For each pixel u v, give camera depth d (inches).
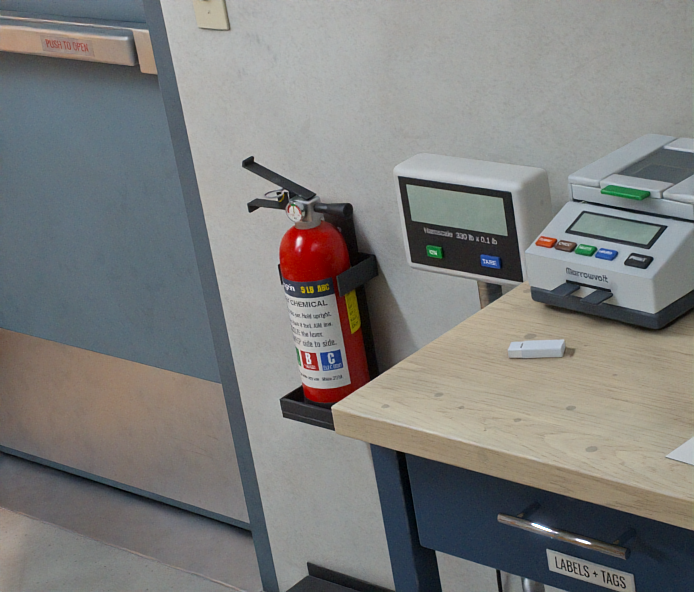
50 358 156.95
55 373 157.33
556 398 82.60
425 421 82.55
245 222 125.68
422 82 110.38
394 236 116.88
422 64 109.83
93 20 135.72
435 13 107.69
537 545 82.30
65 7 137.92
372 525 129.24
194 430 147.66
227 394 134.24
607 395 82.12
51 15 138.97
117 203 142.95
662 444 77.47
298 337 118.98
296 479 132.81
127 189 141.49
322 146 117.99
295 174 120.63
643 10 98.34
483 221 104.15
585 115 103.44
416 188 106.55
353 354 119.15
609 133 102.84
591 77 102.18
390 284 118.79
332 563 133.80
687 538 76.38
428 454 82.23
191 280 140.69
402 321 119.38
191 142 126.13
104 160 141.95
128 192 141.55
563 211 91.62
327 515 132.07
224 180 125.42
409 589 89.24
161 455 151.90
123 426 153.84
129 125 138.38
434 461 84.58
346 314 118.12
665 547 77.36
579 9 100.98
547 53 103.51
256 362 130.68
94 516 154.87
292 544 136.03
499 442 79.76
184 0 121.15
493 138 108.44
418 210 107.12
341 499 130.36
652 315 86.21
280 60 117.49
